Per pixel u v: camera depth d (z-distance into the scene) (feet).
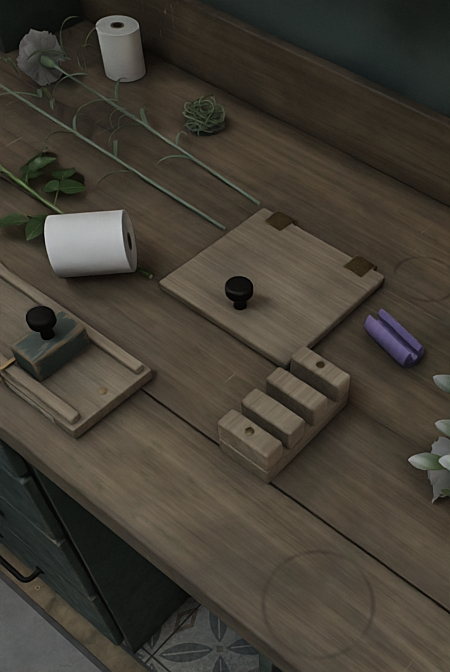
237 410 2.199
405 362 2.301
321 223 2.759
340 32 2.807
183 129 3.059
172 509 1.980
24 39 3.034
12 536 4.037
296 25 2.916
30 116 3.031
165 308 2.430
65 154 2.894
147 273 2.498
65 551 3.249
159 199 2.770
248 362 2.316
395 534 1.987
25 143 2.917
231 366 2.301
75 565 3.395
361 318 2.472
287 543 1.946
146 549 1.934
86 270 2.386
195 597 1.939
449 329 2.473
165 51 3.328
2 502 3.366
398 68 2.748
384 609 1.855
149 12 3.227
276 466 2.022
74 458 2.053
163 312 2.418
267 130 3.102
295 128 3.128
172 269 2.545
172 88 3.243
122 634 4.351
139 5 3.238
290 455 2.068
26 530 3.480
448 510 2.045
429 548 1.969
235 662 4.670
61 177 2.734
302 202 2.826
